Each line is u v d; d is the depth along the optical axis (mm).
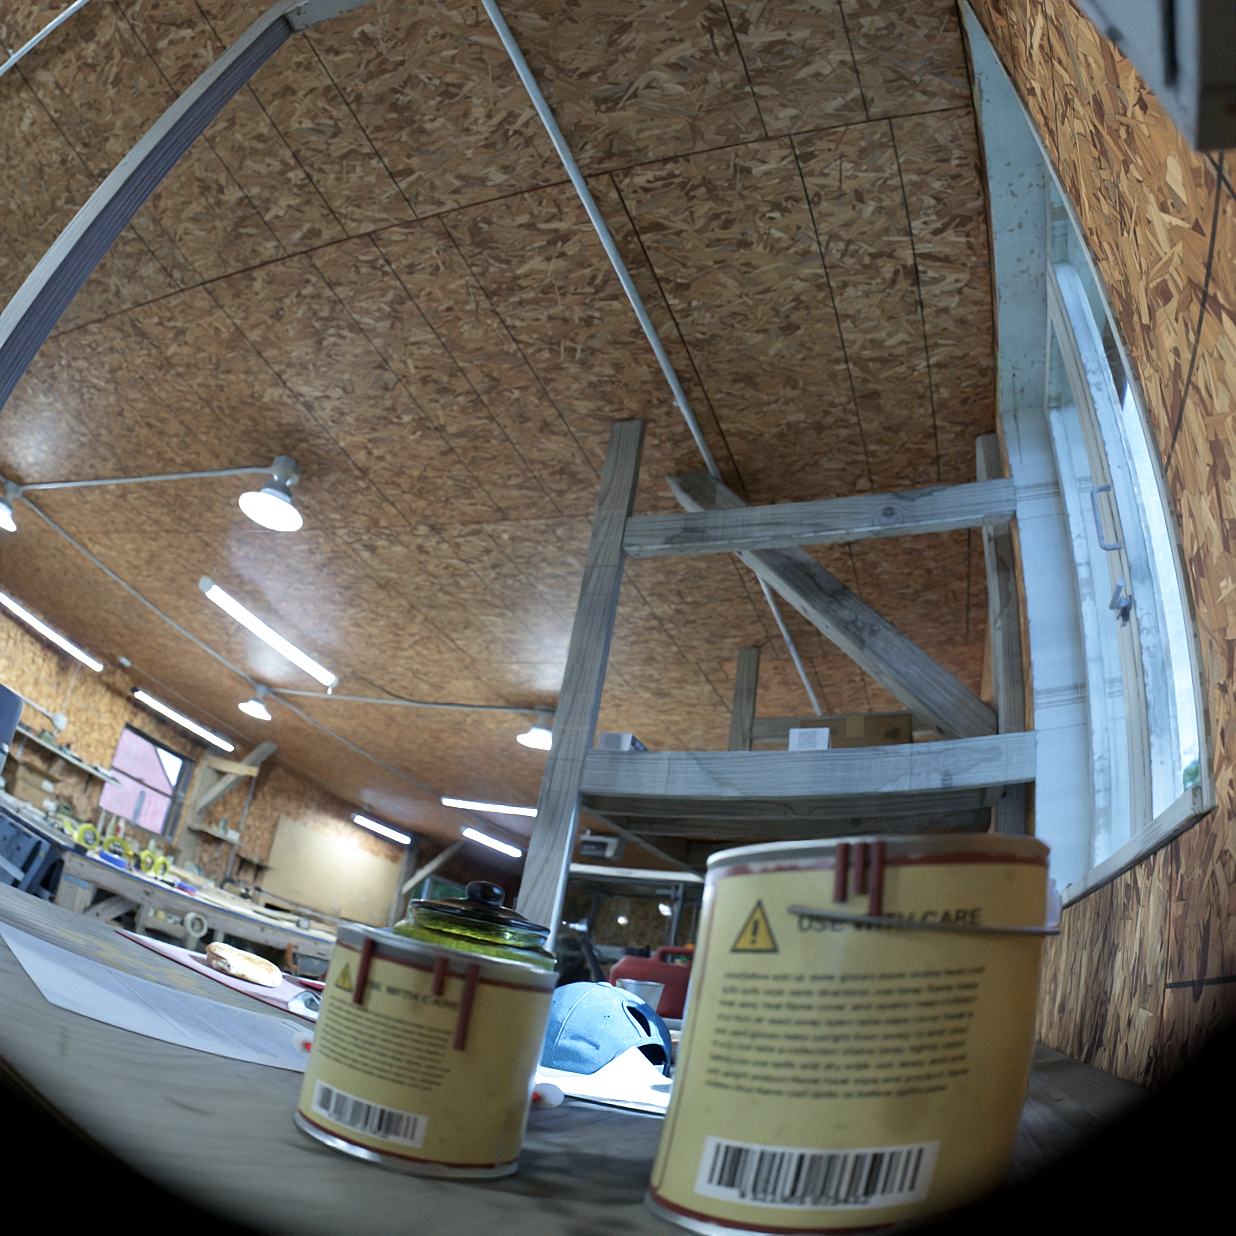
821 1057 217
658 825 1930
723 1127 214
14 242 2166
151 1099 201
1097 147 610
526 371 2232
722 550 1956
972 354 1904
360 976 285
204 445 2851
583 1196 223
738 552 2329
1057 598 1506
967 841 264
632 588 3074
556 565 3030
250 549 3469
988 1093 192
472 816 7479
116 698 6166
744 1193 184
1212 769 380
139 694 5865
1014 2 793
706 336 2024
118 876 2443
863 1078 204
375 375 2355
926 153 1523
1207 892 336
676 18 1413
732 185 1679
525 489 2670
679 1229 184
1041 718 1358
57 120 1773
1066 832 1180
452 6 1458
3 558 4763
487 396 2341
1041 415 1807
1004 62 973
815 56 1417
